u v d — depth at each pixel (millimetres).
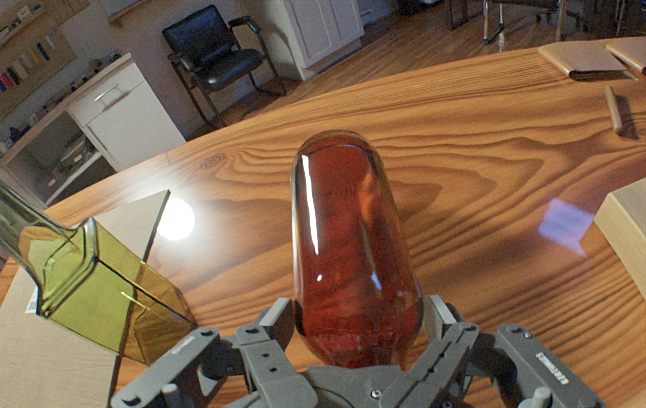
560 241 174
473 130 281
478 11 2748
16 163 1192
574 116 251
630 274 134
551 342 135
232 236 276
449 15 2334
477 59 386
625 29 1805
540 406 54
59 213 473
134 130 1556
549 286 158
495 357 90
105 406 172
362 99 384
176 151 451
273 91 2375
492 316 160
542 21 2227
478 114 296
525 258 177
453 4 3132
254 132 406
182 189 363
